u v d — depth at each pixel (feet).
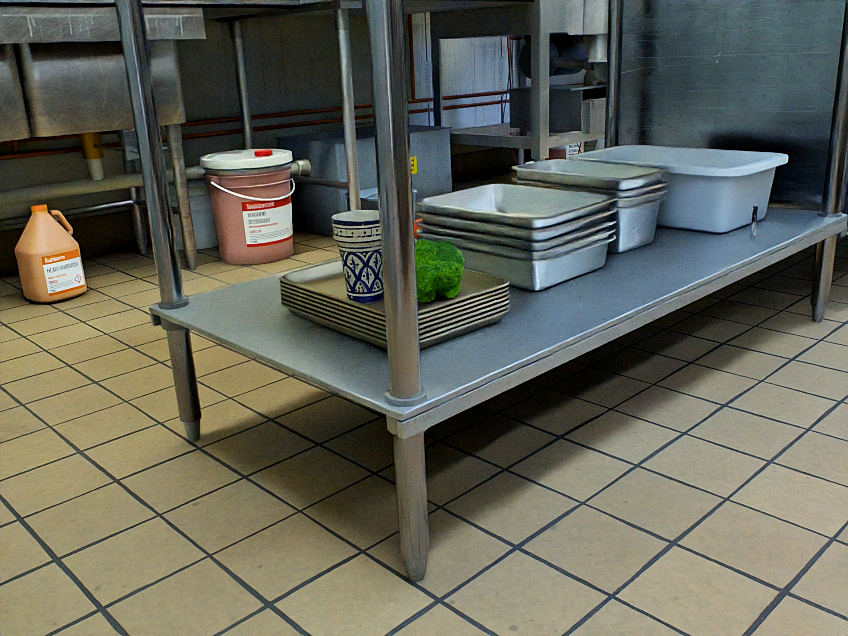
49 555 3.856
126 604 3.482
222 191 8.858
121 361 6.334
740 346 6.084
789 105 6.557
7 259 9.205
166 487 4.427
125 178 8.846
